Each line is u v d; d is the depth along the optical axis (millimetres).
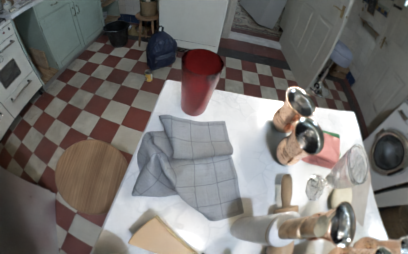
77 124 1160
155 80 1604
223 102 418
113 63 1785
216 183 255
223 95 438
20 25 1250
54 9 1279
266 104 409
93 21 1913
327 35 1091
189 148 301
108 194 409
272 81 1619
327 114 356
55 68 1500
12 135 921
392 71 534
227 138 333
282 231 74
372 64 981
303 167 249
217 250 137
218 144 316
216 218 194
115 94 1442
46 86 1408
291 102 330
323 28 1152
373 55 960
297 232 54
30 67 1127
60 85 1476
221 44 2162
